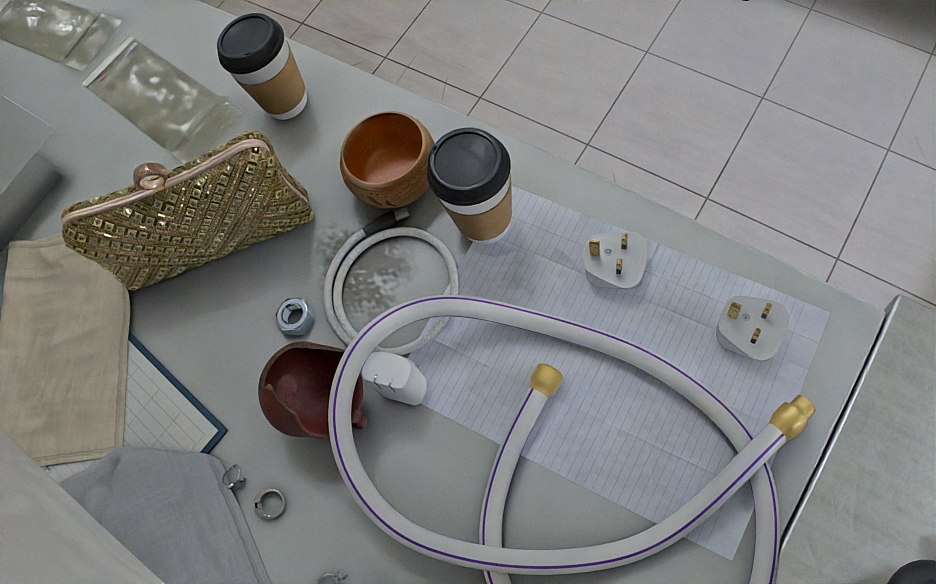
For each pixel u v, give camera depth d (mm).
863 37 1701
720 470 550
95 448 648
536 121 1774
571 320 619
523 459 582
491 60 1872
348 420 560
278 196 642
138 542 589
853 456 535
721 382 576
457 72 1876
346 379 562
